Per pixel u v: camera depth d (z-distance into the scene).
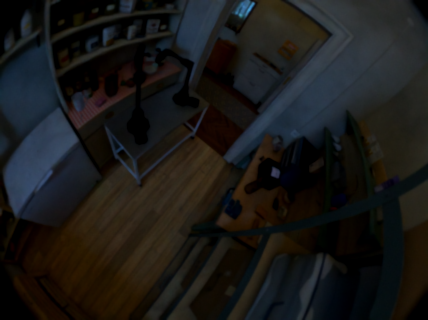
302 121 1.364
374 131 0.793
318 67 0.950
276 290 0.329
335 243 0.595
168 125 1.341
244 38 2.676
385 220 0.160
